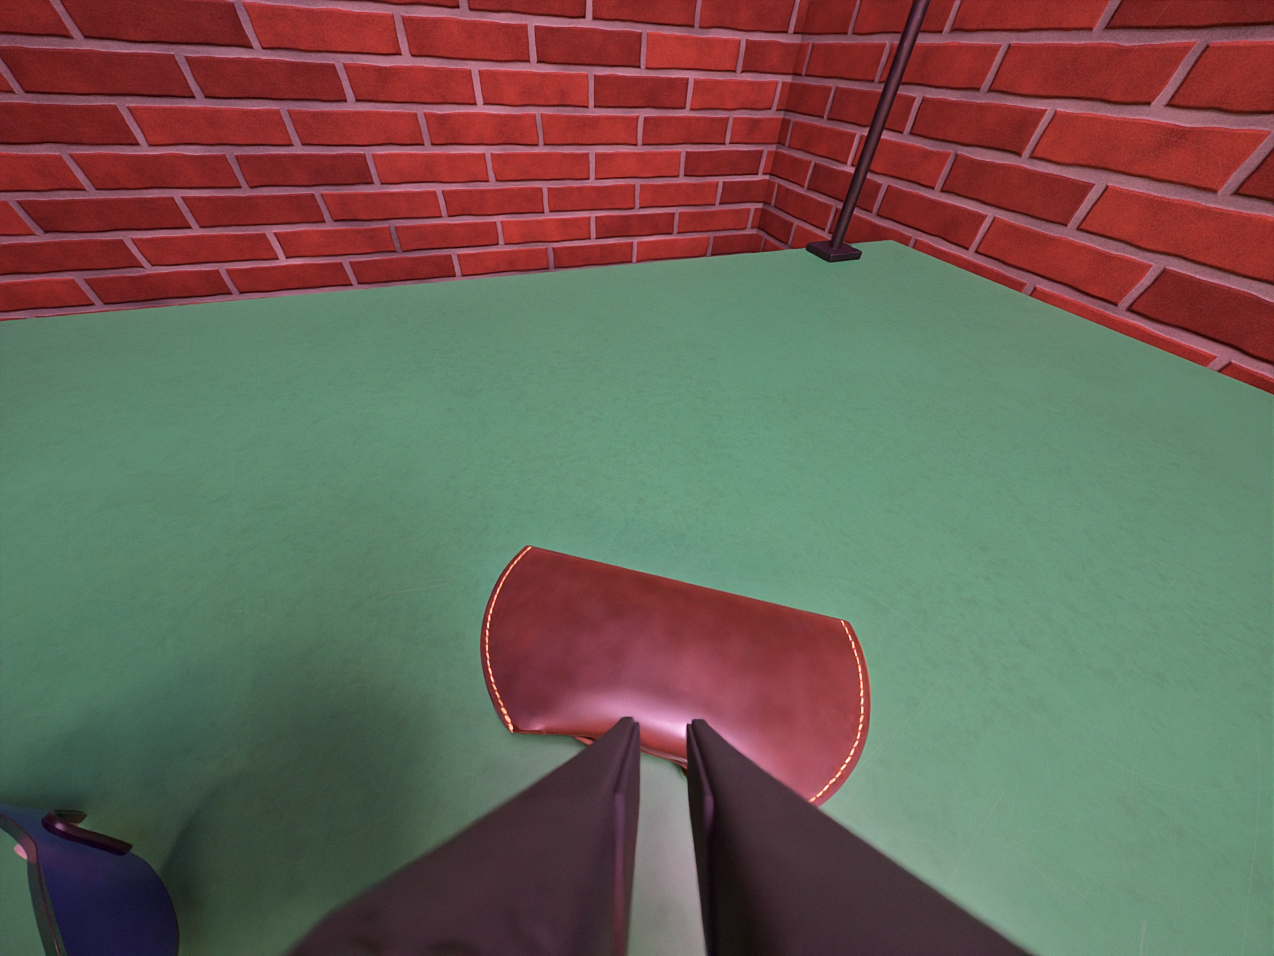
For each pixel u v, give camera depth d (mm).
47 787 169
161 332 420
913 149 747
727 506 287
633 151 956
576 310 494
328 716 190
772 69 941
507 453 316
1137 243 523
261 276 885
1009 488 311
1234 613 245
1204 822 176
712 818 54
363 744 183
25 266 766
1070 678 215
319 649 210
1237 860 168
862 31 790
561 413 353
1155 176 500
